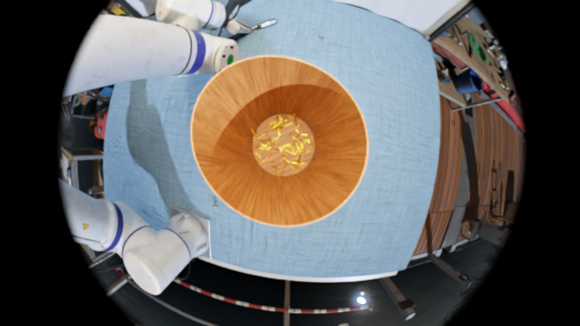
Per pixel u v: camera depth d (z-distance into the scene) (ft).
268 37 1.616
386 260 1.616
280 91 1.014
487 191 4.227
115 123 1.616
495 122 4.229
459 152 4.229
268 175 1.456
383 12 1.542
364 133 0.584
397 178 1.616
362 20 1.616
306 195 0.886
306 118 1.405
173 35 0.491
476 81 2.671
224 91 0.726
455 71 3.393
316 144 1.469
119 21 0.219
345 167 0.723
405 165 1.616
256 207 0.772
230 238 1.616
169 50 0.503
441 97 4.230
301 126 1.563
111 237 0.589
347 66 1.616
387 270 1.616
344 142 0.797
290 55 1.616
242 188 0.904
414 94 1.616
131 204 1.616
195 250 1.322
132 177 1.616
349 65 1.616
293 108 1.335
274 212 0.751
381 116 1.616
